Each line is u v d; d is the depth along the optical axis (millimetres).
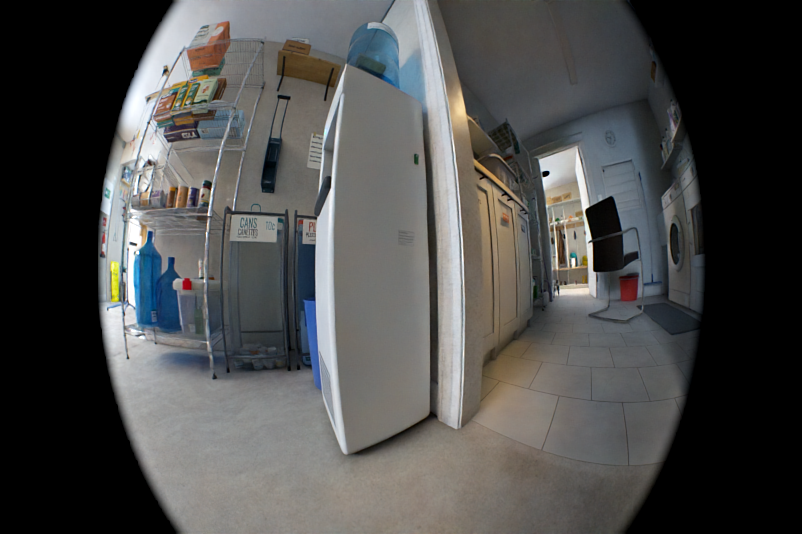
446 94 557
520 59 1308
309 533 161
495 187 1021
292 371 847
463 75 1752
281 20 844
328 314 407
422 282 559
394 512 245
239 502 137
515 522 158
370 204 471
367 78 481
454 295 534
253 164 1038
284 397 606
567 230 3758
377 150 491
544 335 1116
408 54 768
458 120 579
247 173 1011
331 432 479
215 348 791
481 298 572
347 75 440
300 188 1278
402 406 489
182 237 656
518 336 1240
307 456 361
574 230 3563
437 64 571
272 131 1120
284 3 700
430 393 603
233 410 406
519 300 1167
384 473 350
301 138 1276
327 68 1223
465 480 304
